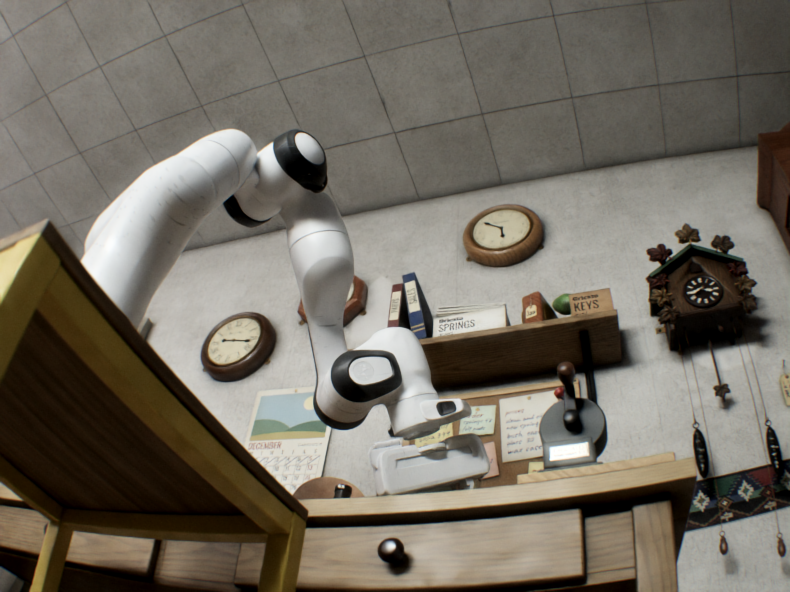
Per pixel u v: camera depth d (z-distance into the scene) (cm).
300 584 78.4
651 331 165.3
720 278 152.6
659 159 212.6
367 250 227.1
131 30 191.8
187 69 203.3
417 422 102.3
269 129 219.8
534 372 167.3
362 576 76.9
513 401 163.8
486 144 217.3
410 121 213.3
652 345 162.1
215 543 88.6
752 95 187.1
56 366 54.3
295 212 113.8
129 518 77.0
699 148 206.8
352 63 199.1
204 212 82.3
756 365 145.6
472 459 105.3
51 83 206.9
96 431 62.4
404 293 182.3
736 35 172.2
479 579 72.0
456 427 164.0
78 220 257.5
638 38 180.8
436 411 102.8
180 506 73.7
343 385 101.2
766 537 114.1
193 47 197.0
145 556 87.9
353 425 111.5
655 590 63.9
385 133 217.7
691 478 69.9
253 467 64.0
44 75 204.1
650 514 71.2
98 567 88.9
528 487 76.8
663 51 182.4
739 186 190.7
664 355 158.6
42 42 193.5
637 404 151.7
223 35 193.6
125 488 72.4
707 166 202.3
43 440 66.6
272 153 108.6
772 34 168.5
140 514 77.0
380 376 102.5
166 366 54.1
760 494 122.0
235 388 200.2
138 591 92.6
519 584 70.4
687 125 201.0
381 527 81.3
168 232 79.6
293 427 181.3
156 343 229.3
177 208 79.1
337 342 116.8
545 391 162.8
